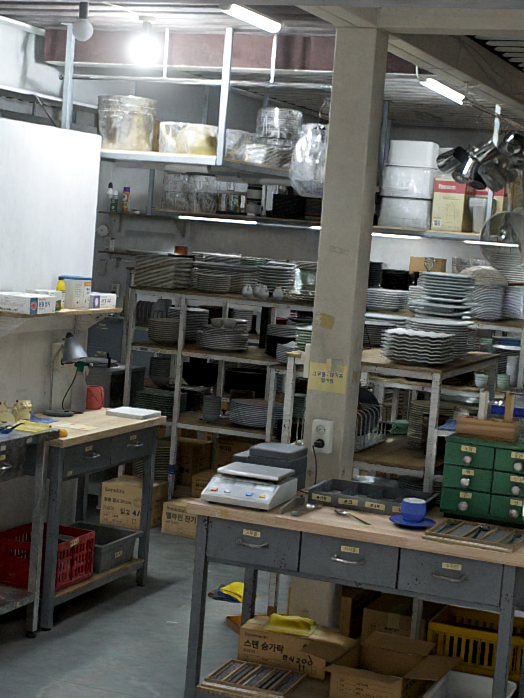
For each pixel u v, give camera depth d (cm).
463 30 510.3
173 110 911.1
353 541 469.3
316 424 530.4
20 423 568.8
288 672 511.0
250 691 490.3
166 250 1289.6
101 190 1311.1
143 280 847.1
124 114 708.5
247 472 494.8
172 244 1287.0
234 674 507.1
